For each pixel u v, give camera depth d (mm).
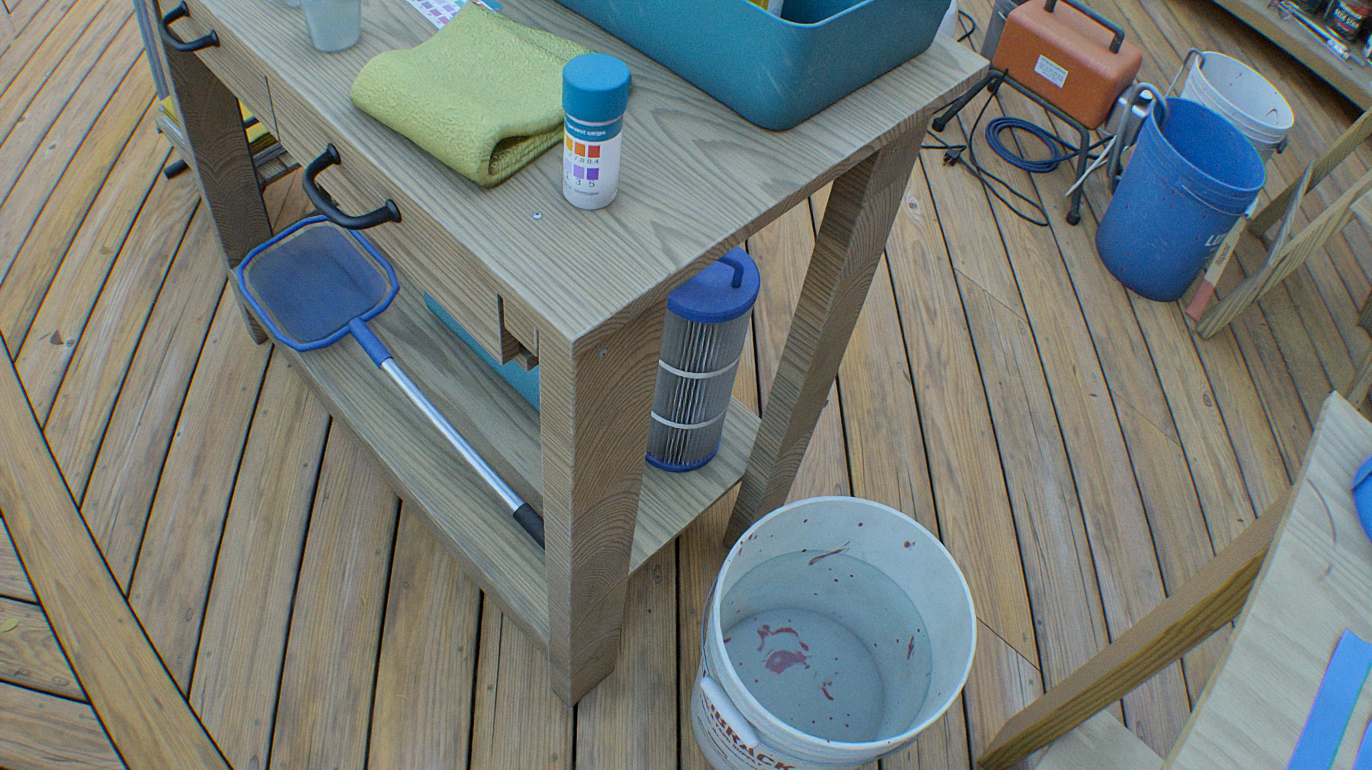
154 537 1290
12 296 1548
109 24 2173
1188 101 1719
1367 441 605
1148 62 2531
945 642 1017
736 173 613
